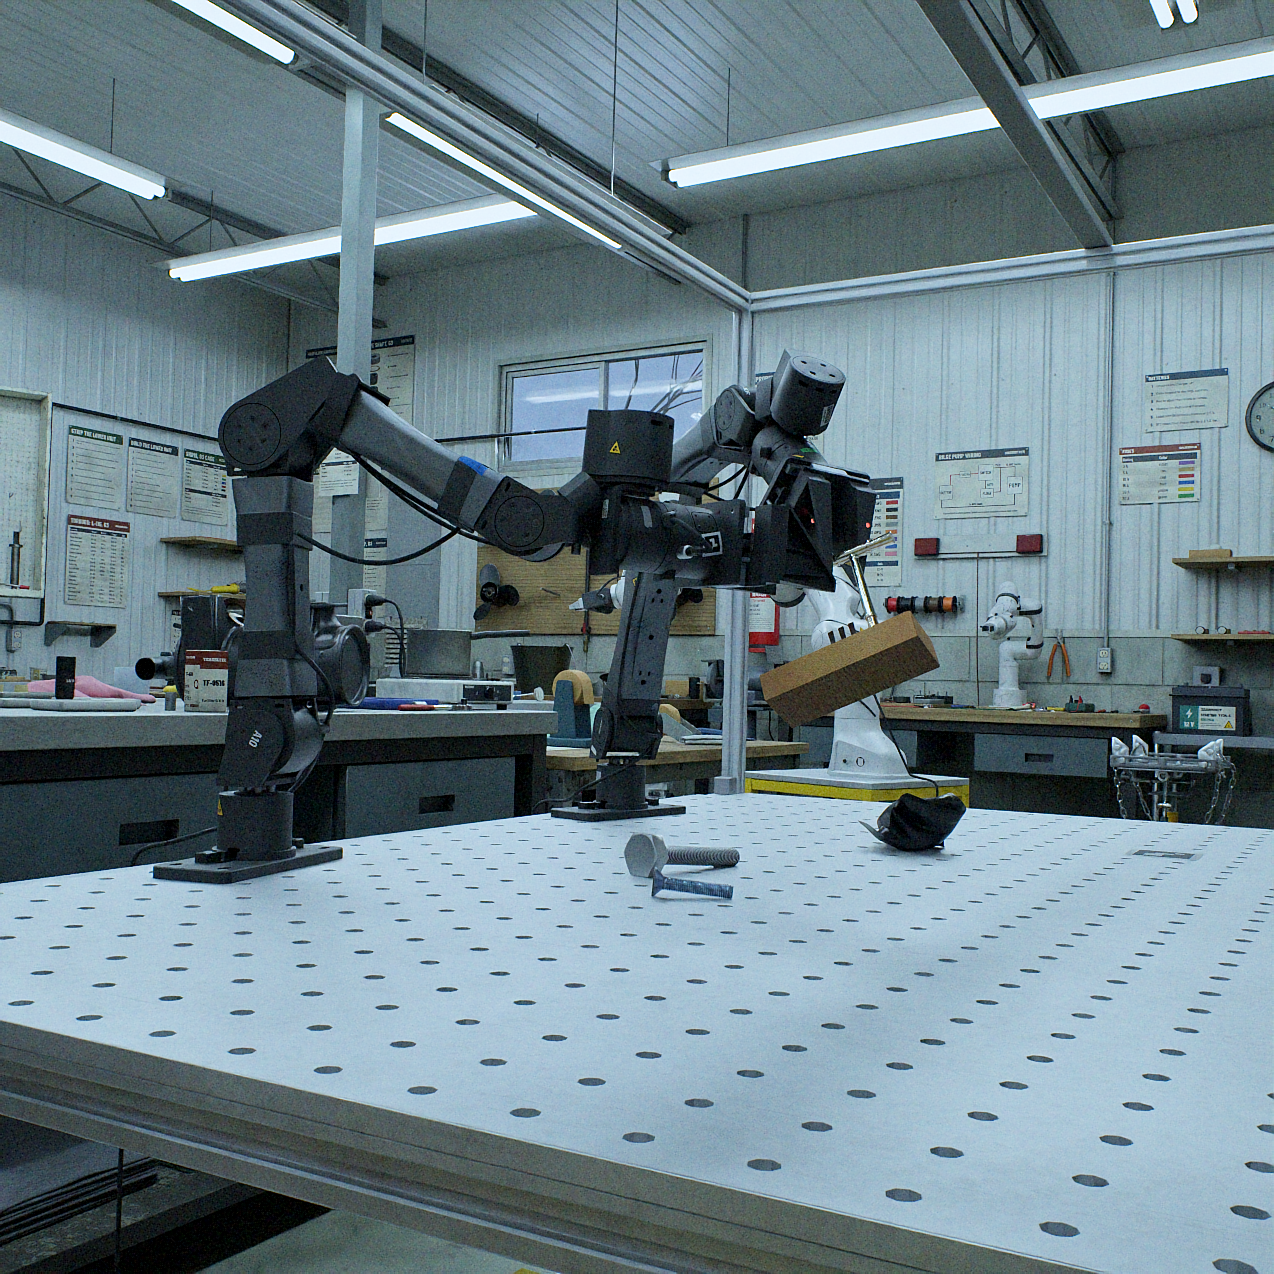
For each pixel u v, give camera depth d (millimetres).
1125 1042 668
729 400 1441
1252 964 874
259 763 1152
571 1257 503
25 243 6693
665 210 6574
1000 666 5730
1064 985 795
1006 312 5965
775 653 6437
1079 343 5796
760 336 6582
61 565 6888
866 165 5978
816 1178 471
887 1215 439
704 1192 465
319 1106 552
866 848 1459
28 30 4911
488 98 5363
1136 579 5635
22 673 6703
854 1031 675
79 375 6970
